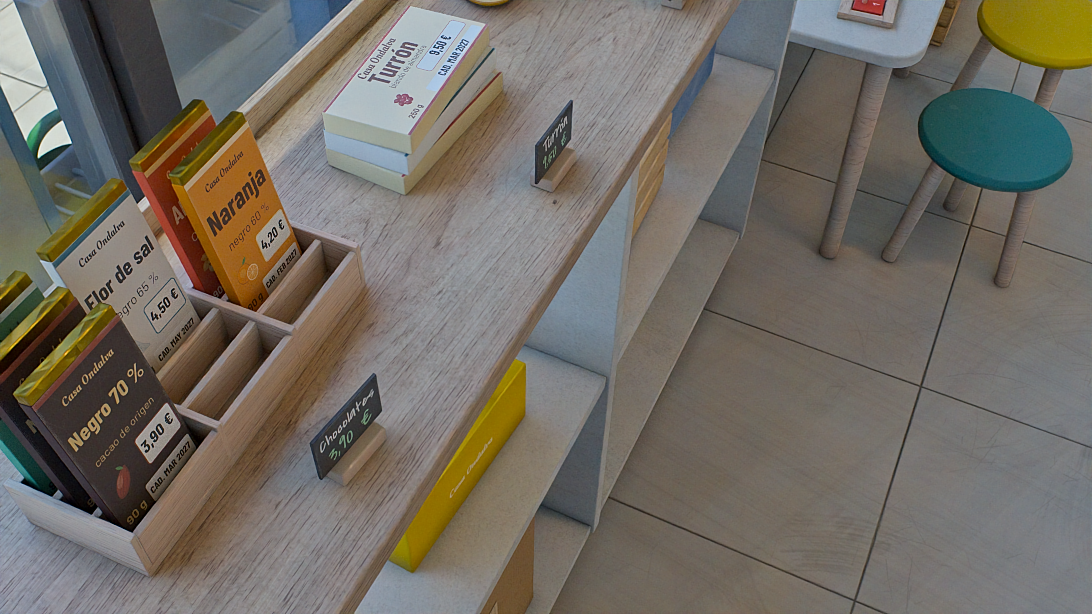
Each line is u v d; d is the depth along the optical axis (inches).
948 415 73.32
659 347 71.75
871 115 72.62
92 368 25.50
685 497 68.79
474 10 45.11
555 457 48.80
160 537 27.89
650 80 42.19
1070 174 89.61
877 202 87.01
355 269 33.74
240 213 31.18
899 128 93.15
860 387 74.76
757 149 72.98
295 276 32.88
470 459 45.69
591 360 51.52
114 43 38.49
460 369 32.72
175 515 28.25
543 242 36.30
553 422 50.05
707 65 65.73
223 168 30.13
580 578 64.98
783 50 66.76
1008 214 86.36
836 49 68.32
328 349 33.15
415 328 33.75
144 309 30.15
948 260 82.90
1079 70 99.02
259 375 30.24
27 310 26.53
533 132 40.03
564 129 37.87
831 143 91.70
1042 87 83.94
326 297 32.46
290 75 40.45
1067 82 97.81
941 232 84.88
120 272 29.08
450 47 39.07
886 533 67.35
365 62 38.41
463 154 39.16
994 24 83.36
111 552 27.90
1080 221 85.96
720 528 67.37
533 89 41.71
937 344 77.41
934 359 76.50
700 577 65.16
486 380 32.50
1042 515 68.36
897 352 76.85
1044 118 75.95
